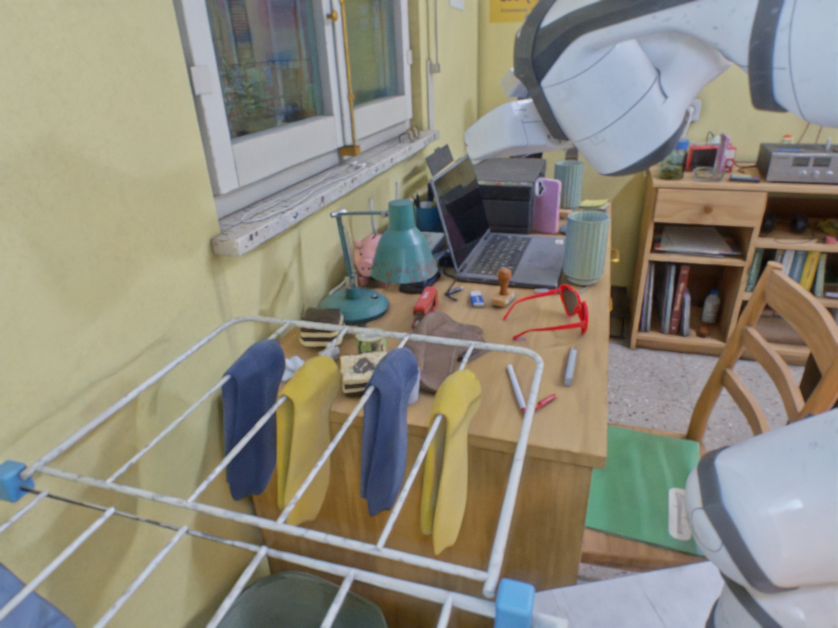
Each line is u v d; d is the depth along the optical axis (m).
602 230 1.159
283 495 0.619
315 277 1.202
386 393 0.606
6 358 0.572
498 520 0.838
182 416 0.557
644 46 0.529
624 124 0.493
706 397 1.116
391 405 0.618
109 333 0.693
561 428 0.783
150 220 0.738
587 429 0.778
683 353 2.359
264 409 0.671
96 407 0.686
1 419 0.573
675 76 0.494
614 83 0.478
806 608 0.458
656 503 1.009
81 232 0.640
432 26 1.794
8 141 0.551
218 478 0.941
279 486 0.616
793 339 2.227
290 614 0.988
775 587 0.386
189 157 0.796
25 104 0.563
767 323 2.223
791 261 2.086
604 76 0.475
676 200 2.064
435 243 1.420
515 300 1.171
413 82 1.755
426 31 1.742
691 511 0.428
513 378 0.887
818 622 0.451
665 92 0.493
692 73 0.498
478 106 2.539
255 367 0.652
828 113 0.330
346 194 1.307
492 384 0.889
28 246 0.582
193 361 0.849
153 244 0.747
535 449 0.755
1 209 0.551
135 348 0.736
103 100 0.650
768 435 0.423
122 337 0.713
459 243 1.298
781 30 0.319
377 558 0.967
